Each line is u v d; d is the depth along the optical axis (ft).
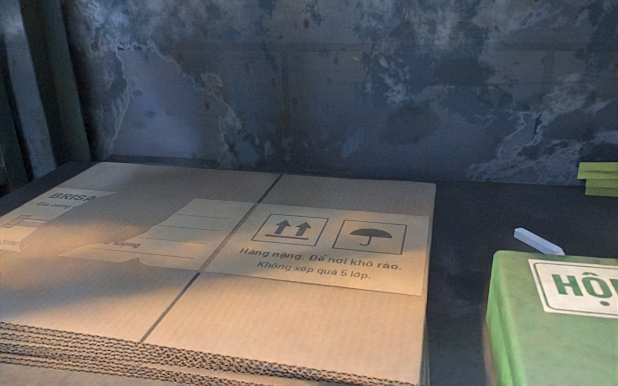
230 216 2.165
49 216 2.214
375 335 1.442
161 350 1.441
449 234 2.268
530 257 1.574
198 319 1.532
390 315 1.523
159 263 1.830
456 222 2.372
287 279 1.710
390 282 1.678
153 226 2.100
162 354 1.454
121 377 1.522
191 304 1.601
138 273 1.773
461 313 1.753
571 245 2.154
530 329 1.266
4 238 2.040
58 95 3.151
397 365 1.332
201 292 1.658
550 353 1.187
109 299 1.635
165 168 2.722
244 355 1.386
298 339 1.439
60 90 3.136
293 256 1.846
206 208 2.246
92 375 1.533
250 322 1.513
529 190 2.683
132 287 1.694
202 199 2.337
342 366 1.335
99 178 2.613
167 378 1.489
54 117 3.145
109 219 2.168
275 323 1.507
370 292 1.634
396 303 1.576
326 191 2.393
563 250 2.118
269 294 1.640
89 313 1.571
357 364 1.339
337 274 1.730
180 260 1.845
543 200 2.566
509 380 1.248
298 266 1.783
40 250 1.942
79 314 1.568
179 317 1.543
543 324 1.282
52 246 1.967
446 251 2.134
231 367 1.420
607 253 2.088
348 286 1.663
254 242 1.951
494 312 1.535
